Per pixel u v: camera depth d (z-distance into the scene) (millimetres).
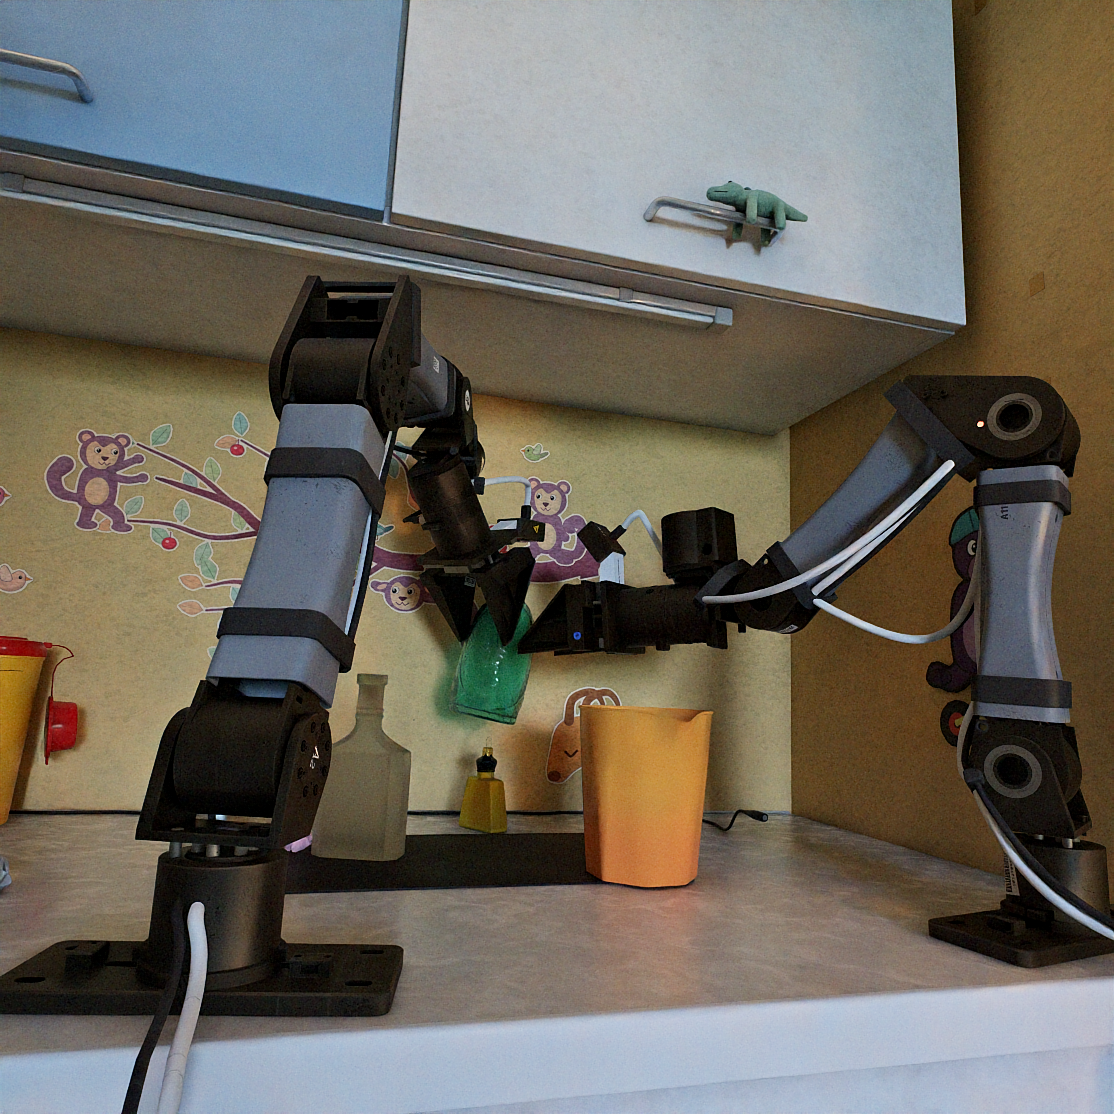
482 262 747
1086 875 543
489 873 673
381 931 511
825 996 432
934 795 862
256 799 414
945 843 841
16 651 796
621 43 766
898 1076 453
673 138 766
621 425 1141
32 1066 327
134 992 373
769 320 837
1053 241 774
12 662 795
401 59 721
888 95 850
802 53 826
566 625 822
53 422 938
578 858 748
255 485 991
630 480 1132
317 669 455
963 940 530
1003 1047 451
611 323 860
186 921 385
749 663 1141
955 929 537
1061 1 790
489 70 722
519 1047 380
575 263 742
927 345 879
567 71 745
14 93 607
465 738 1015
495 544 836
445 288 799
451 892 614
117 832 784
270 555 488
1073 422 612
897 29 868
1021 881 563
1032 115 813
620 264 744
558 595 810
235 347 966
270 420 1007
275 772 411
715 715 1114
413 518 881
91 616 919
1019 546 596
